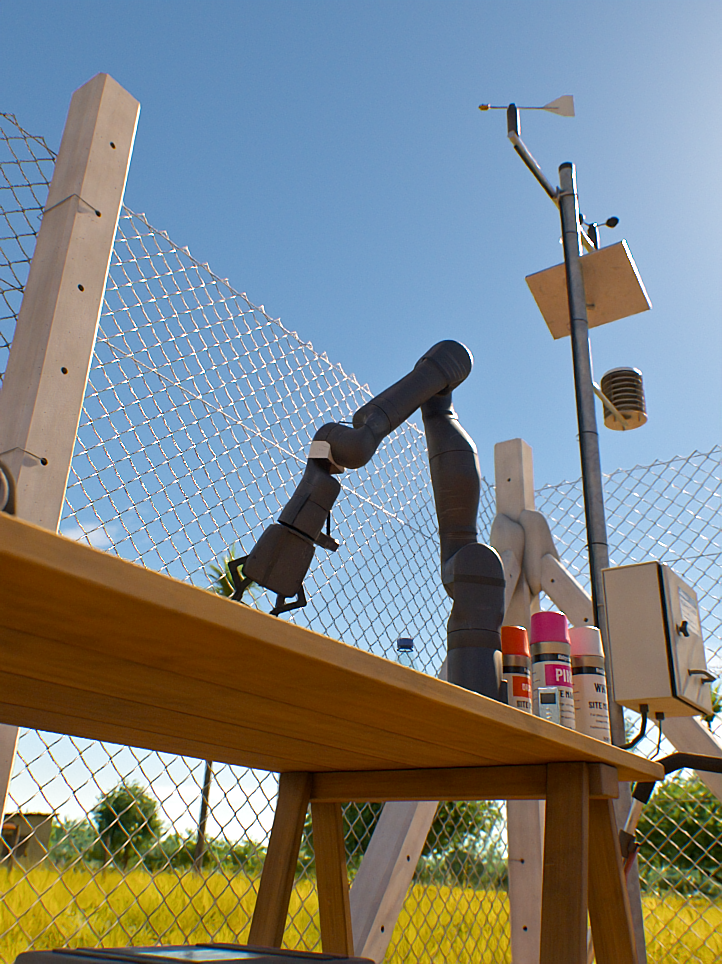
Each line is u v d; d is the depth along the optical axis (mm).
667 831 38249
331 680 847
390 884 2145
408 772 1470
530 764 1353
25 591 614
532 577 3179
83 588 602
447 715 996
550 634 1459
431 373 1621
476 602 1468
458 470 1579
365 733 1145
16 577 585
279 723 1100
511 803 2922
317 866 1620
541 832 2849
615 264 2808
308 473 1485
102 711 1073
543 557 3194
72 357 1680
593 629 1552
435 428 1642
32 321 1684
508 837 2888
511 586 3100
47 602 637
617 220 3273
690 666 2157
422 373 1615
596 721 1481
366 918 2064
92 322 1743
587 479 2520
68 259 1727
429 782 1441
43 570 569
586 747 1235
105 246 1820
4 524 549
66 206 1786
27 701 1030
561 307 2965
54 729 1233
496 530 3234
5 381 1660
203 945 1225
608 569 2259
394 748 1262
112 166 1889
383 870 2165
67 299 1702
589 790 1284
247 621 714
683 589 2263
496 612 1472
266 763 1500
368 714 1012
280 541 1444
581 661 1527
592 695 1499
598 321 2955
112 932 6268
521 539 3234
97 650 772
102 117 1898
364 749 1286
